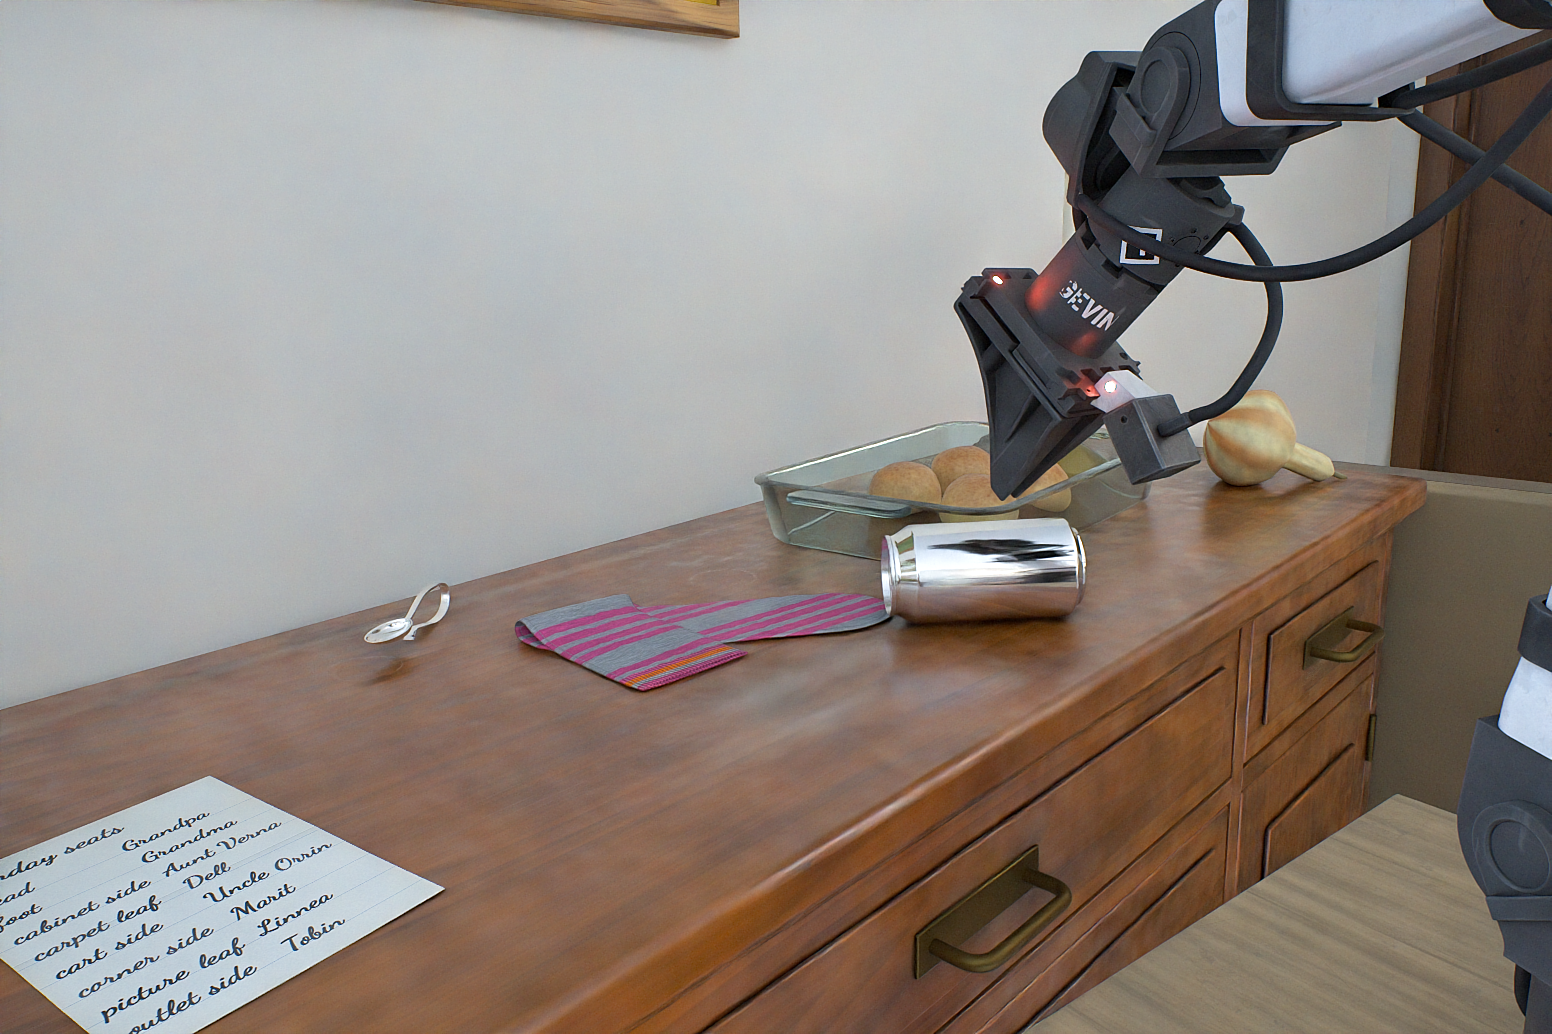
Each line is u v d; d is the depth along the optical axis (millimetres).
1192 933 545
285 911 460
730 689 667
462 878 480
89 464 717
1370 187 2352
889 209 1248
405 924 449
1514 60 440
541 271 938
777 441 1171
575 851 497
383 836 516
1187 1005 496
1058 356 623
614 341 1002
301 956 430
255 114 759
